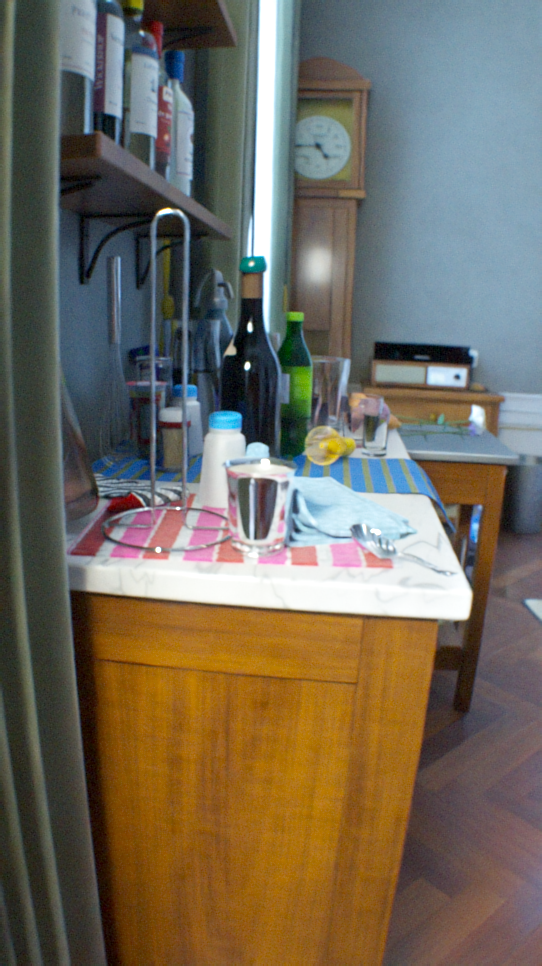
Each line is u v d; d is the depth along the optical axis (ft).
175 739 2.266
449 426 6.037
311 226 9.913
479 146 10.150
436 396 9.716
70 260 3.143
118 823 2.405
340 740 2.181
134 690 2.236
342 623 2.052
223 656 2.135
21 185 1.576
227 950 2.518
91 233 3.382
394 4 9.740
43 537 1.841
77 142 1.907
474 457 5.141
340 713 2.155
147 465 3.243
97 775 2.356
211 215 3.663
